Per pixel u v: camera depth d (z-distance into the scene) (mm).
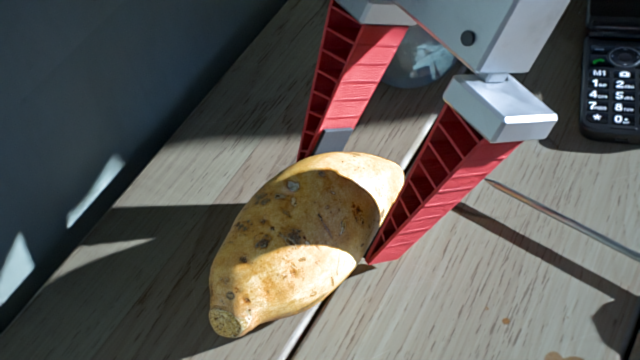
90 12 473
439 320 429
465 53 380
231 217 485
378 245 434
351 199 427
